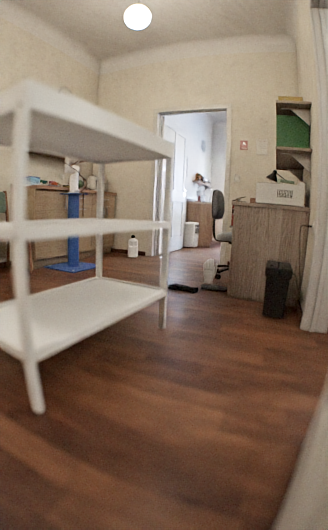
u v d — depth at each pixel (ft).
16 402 2.696
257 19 7.816
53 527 1.367
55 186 9.396
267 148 10.112
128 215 13.211
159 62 11.110
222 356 4.082
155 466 2.058
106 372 3.532
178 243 15.596
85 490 1.743
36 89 2.013
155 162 12.141
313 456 1.272
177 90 11.089
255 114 10.014
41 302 3.989
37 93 2.035
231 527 1.444
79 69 11.055
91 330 3.245
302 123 6.119
